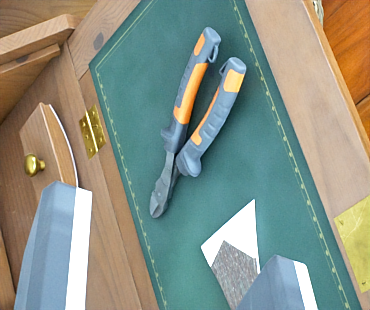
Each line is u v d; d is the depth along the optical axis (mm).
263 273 123
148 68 714
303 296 118
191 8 668
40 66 851
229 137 632
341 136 546
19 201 900
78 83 805
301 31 575
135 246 729
